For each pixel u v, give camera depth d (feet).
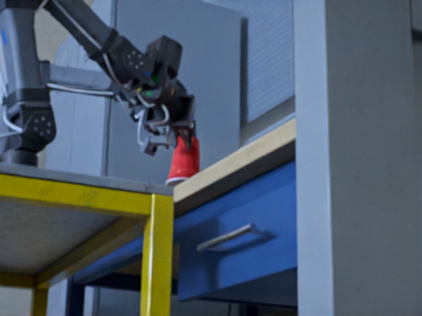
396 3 2.137
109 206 4.080
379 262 1.880
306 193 1.953
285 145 3.726
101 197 4.076
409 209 1.965
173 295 7.138
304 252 1.920
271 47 8.361
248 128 8.452
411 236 1.945
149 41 8.202
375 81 2.028
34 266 6.183
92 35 4.916
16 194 3.905
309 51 2.044
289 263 3.688
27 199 3.928
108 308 7.252
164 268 4.102
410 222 1.956
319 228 1.880
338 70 1.982
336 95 1.958
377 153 1.967
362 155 1.944
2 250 5.642
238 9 9.189
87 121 8.197
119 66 4.960
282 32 8.201
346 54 2.008
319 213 1.890
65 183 4.023
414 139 2.035
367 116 1.985
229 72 8.547
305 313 1.876
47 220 4.789
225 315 7.760
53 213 4.629
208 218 4.612
